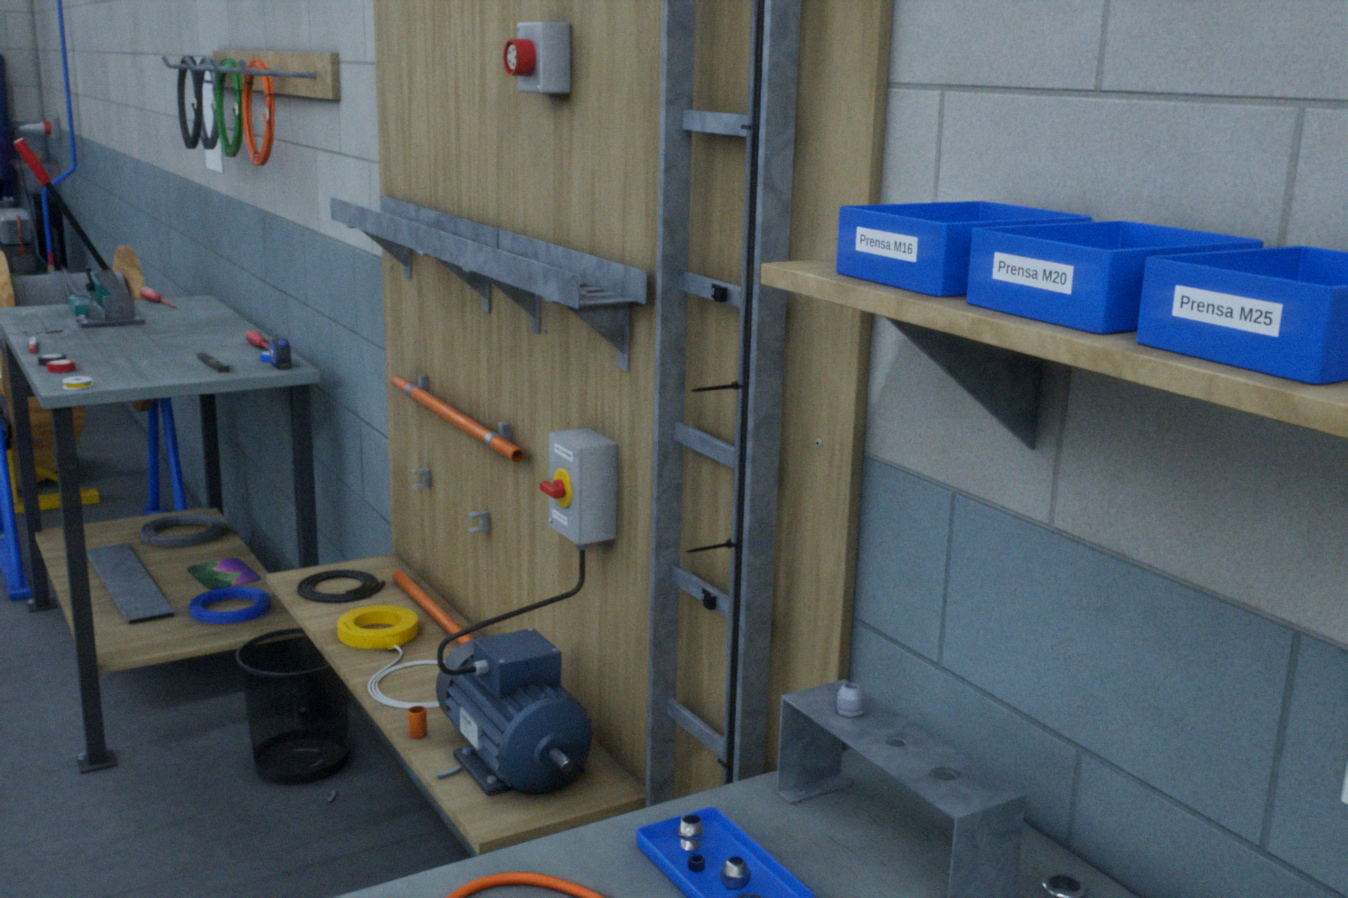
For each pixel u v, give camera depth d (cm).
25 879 272.7
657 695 187.9
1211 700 114.6
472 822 194.3
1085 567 125.2
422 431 273.6
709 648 183.5
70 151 695.1
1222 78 106.6
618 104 187.6
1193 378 85.8
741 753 169.0
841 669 158.4
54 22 689.9
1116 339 94.2
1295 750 108.0
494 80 222.7
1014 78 125.6
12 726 333.9
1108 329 95.6
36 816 295.1
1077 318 96.8
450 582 269.8
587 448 197.4
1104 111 117.0
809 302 154.4
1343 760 104.4
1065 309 97.7
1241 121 105.6
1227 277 85.7
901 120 139.9
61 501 298.1
